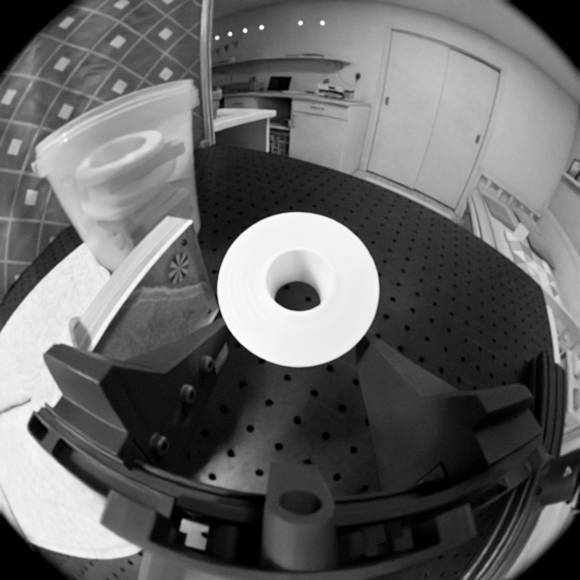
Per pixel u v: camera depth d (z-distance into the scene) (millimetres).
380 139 2179
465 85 1105
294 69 1934
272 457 138
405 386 65
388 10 765
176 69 303
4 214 135
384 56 1330
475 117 1312
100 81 177
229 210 315
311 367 185
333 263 90
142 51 195
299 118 1866
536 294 259
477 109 1226
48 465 72
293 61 1841
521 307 237
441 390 58
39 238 245
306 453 142
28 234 213
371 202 354
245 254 93
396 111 1814
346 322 85
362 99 1897
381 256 272
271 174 396
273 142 2316
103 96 210
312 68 1837
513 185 1463
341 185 388
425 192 2340
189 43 262
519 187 1416
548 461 64
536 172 1131
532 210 1397
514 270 291
